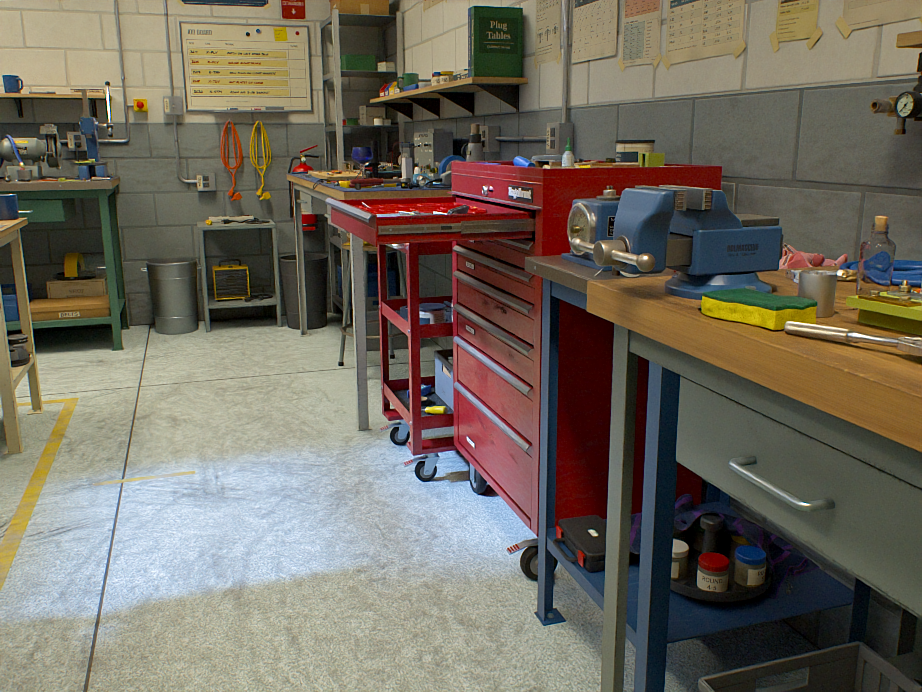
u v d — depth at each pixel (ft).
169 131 16.163
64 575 7.117
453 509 8.351
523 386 6.653
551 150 9.314
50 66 15.299
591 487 6.756
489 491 8.774
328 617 6.471
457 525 8.004
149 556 7.436
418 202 7.882
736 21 6.352
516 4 10.414
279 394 12.166
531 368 6.552
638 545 6.045
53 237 15.937
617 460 3.967
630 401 4.005
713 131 6.745
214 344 15.177
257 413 11.323
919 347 2.416
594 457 6.702
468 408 8.198
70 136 15.488
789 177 5.938
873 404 2.295
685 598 5.366
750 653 5.992
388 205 7.733
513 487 7.151
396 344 14.717
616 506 4.013
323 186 11.261
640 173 6.276
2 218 10.648
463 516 8.195
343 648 6.075
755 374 2.774
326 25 16.636
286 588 6.893
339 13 15.117
